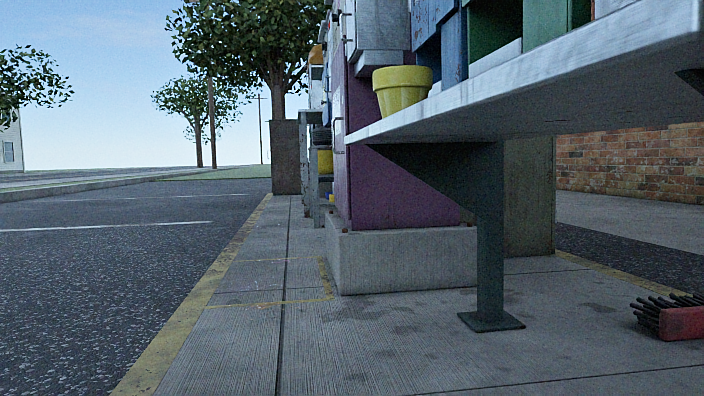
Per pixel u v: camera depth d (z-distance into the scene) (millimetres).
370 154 1386
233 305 1297
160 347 1011
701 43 133
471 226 1421
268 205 4233
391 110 731
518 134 693
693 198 3473
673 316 962
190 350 992
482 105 283
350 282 1358
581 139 4807
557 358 906
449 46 789
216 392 807
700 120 473
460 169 998
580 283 1426
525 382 815
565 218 2908
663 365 863
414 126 458
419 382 825
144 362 936
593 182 4639
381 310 1223
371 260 1361
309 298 1346
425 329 1080
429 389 799
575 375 835
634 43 150
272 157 5416
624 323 1082
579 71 180
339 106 1512
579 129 593
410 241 1374
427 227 1428
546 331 1047
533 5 514
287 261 1850
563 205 3645
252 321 1164
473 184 1005
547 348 955
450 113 333
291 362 921
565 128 562
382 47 1180
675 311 964
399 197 1409
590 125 514
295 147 5445
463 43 741
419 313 1192
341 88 1437
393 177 1401
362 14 1167
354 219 1395
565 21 456
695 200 3456
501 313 1093
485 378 833
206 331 1102
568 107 308
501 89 246
